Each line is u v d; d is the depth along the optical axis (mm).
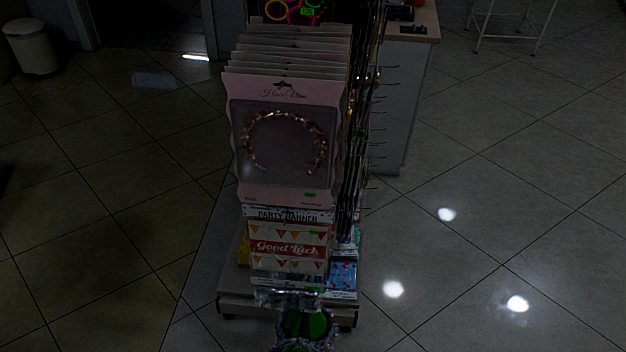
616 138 2951
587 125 3047
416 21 2130
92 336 1905
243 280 1923
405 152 2529
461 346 1906
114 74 3385
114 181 2571
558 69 3571
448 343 1915
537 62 3644
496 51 3762
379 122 2385
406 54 2089
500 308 2039
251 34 887
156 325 1946
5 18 3216
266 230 1140
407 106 2294
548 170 2713
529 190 2587
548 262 2227
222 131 2919
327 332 1609
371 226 2370
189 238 2289
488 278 2153
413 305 2041
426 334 1942
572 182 2642
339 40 857
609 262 2235
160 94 3208
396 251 2257
